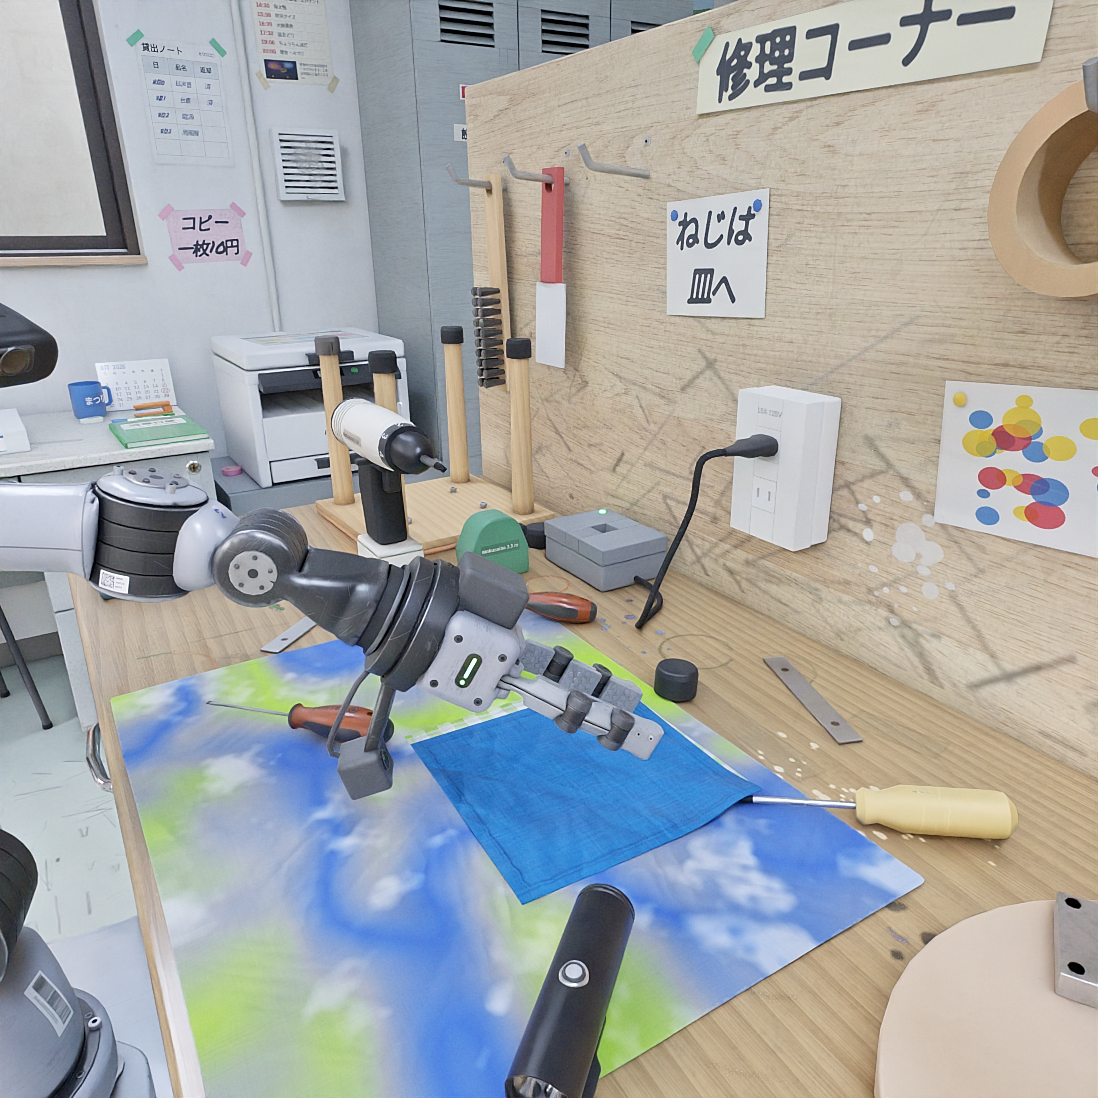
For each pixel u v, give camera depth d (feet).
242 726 2.024
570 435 3.325
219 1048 1.235
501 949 1.389
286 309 8.570
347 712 1.909
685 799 1.727
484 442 3.992
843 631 2.320
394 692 1.449
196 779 1.833
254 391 7.069
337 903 1.489
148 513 1.232
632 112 2.647
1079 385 1.681
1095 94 1.360
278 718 2.054
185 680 2.232
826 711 2.039
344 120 8.349
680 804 1.713
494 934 1.418
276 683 2.213
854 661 2.287
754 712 2.055
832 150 2.057
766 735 1.962
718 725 2.003
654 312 2.741
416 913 1.464
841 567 2.282
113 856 5.691
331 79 8.183
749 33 2.200
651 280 2.723
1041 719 1.885
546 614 2.501
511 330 3.563
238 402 7.444
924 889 1.510
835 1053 1.218
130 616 2.621
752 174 2.283
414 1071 1.195
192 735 1.992
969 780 1.799
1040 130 1.498
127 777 1.851
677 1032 1.251
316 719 1.923
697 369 2.618
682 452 2.757
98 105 7.653
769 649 2.357
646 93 2.576
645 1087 1.174
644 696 2.121
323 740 1.962
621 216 2.791
